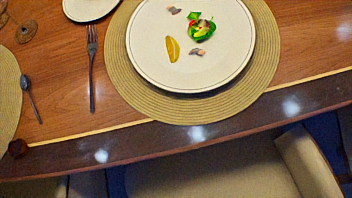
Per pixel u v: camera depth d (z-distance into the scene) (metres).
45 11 0.646
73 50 0.596
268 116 0.501
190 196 0.725
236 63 0.520
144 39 0.566
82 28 0.611
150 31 0.573
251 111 0.508
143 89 0.543
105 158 0.514
